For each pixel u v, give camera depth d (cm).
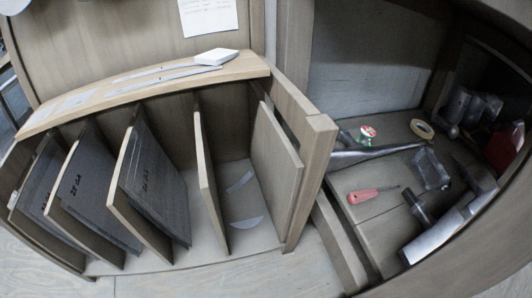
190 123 64.7
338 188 55.7
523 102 54.0
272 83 44.0
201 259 54.5
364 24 57.9
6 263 48.3
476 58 75.8
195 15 42.8
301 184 37.2
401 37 62.9
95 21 35.7
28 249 57.4
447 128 69.6
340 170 60.4
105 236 43.5
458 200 46.5
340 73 71.3
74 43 37.1
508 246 6.7
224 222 63.0
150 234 43.1
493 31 31.5
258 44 50.9
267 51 60.4
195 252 56.0
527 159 5.5
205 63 42.8
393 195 52.0
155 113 58.9
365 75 74.0
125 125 58.6
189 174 77.9
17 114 131.9
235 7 43.5
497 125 78.3
